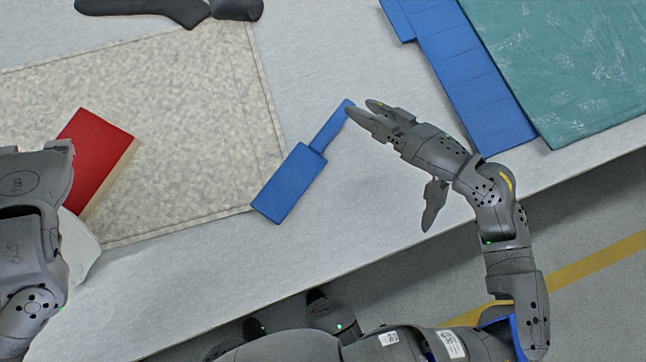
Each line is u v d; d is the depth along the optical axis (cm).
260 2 77.3
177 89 72.7
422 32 75.5
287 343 44.9
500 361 46.6
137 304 63.3
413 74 74.7
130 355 61.3
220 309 63.4
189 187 68.0
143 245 65.7
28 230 37.0
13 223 37.2
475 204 55.2
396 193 68.7
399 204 68.3
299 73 74.4
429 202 59.8
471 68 73.7
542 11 76.7
